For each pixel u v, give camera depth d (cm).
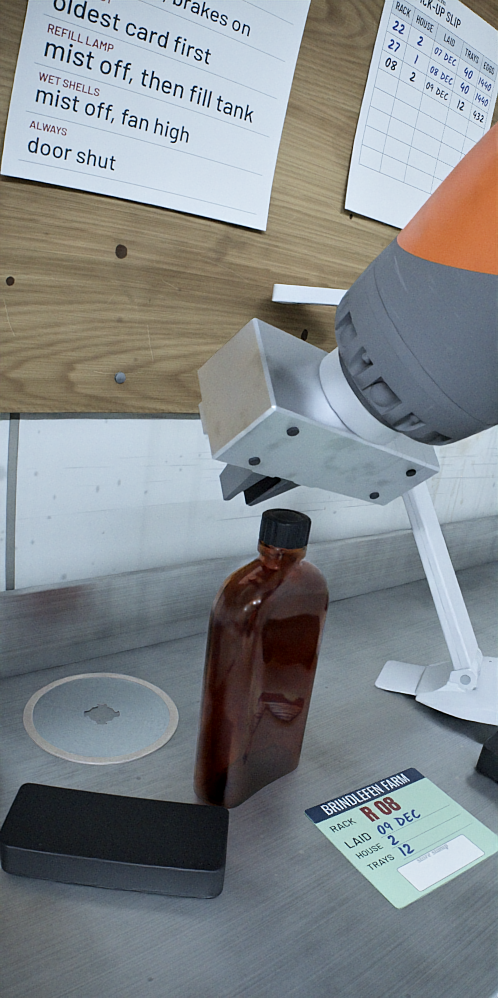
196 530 64.9
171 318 53.3
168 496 61.0
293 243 59.3
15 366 45.2
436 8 59.5
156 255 50.2
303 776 50.4
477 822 49.0
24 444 49.1
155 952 32.8
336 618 77.8
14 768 43.2
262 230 56.4
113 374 51.4
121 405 52.9
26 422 48.6
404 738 58.0
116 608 58.8
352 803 48.4
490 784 54.0
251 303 58.5
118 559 59.3
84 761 45.7
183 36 43.9
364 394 31.2
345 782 50.8
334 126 57.4
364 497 40.7
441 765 55.3
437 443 33.4
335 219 61.7
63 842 35.5
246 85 49.4
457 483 95.7
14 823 35.7
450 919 39.7
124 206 46.7
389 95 60.1
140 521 59.7
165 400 55.8
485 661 69.5
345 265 64.8
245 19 46.7
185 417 59.4
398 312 28.4
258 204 54.6
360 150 60.3
